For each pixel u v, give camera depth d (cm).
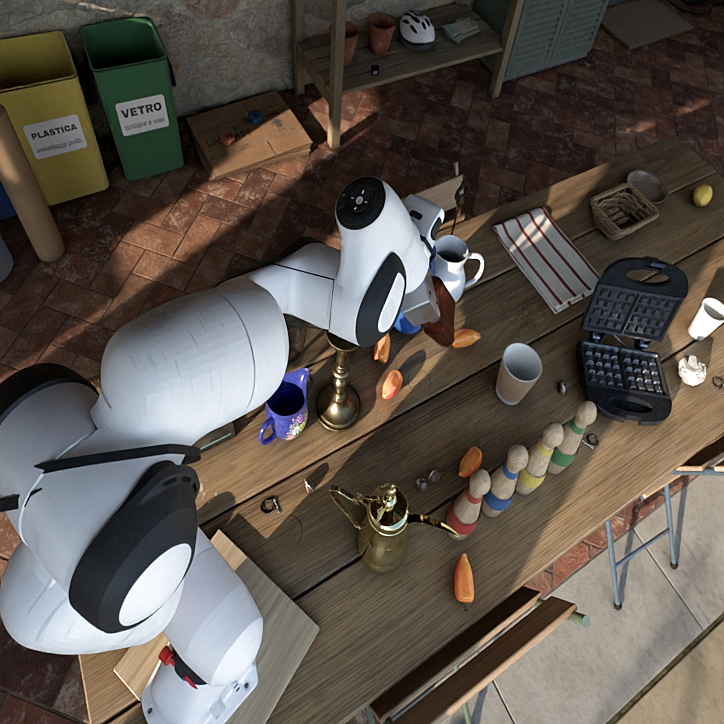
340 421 126.1
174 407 42.4
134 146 264.3
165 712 88.9
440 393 137.0
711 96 376.0
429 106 336.8
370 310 66.9
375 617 107.2
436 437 129.3
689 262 170.1
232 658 66.1
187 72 292.9
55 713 158.6
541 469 114.8
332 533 115.0
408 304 82.4
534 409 136.1
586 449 131.6
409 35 310.2
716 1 455.3
